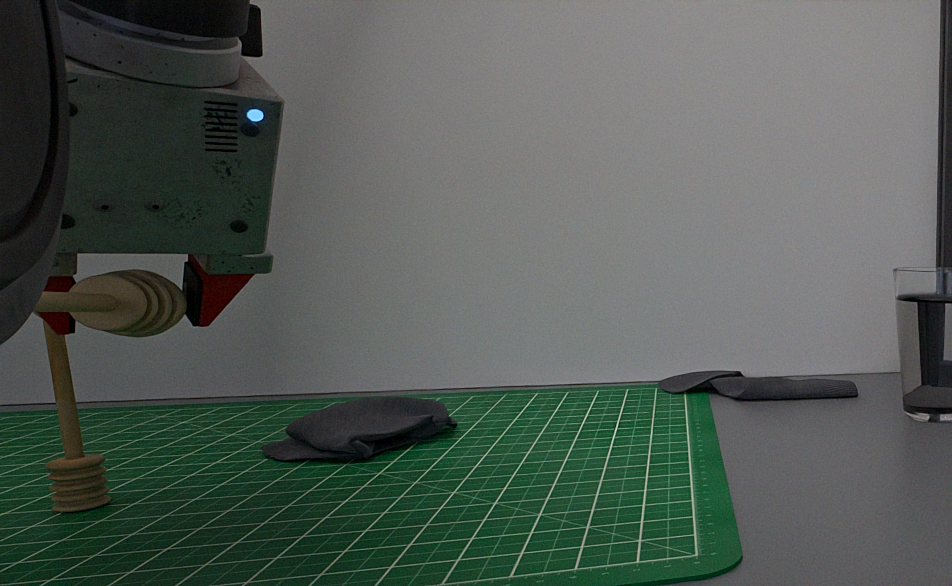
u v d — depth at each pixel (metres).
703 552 0.352
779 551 0.361
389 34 0.655
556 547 0.355
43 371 0.618
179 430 0.541
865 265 0.813
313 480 0.441
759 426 0.594
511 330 0.718
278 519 0.382
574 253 0.725
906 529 0.391
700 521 0.390
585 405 0.643
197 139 0.321
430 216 0.684
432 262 0.690
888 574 0.339
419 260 0.687
